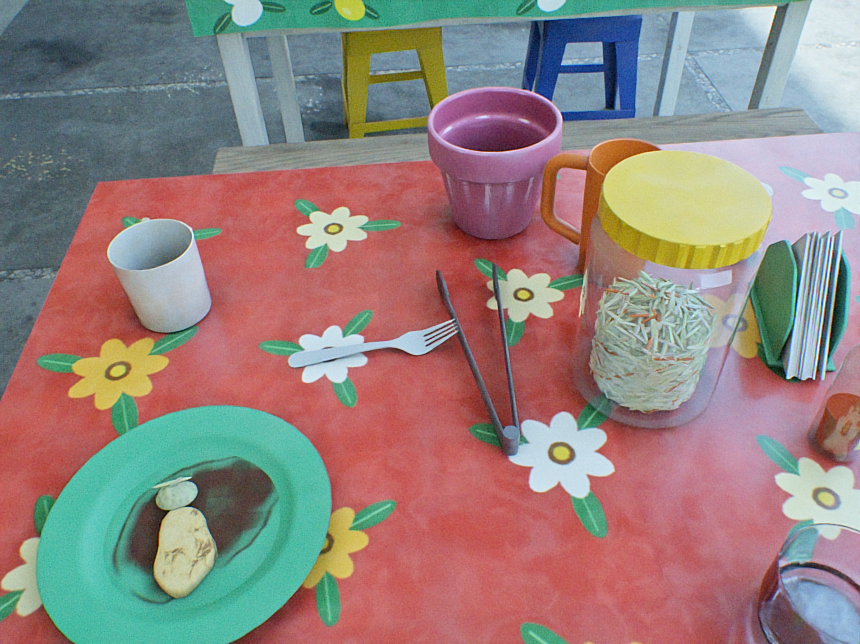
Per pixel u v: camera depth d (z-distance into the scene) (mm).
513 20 1531
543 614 524
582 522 575
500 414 653
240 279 793
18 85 2752
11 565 561
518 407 658
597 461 615
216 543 565
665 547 558
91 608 519
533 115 822
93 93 2698
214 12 1425
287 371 696
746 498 587
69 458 631
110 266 814
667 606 526
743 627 514
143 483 606
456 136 833
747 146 957
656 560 551
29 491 608
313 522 562
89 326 746
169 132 2478
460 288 774
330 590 541
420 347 710
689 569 545
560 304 753
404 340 713
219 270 804
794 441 625
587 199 719
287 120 2274
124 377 696
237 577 545
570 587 538
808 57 2759
